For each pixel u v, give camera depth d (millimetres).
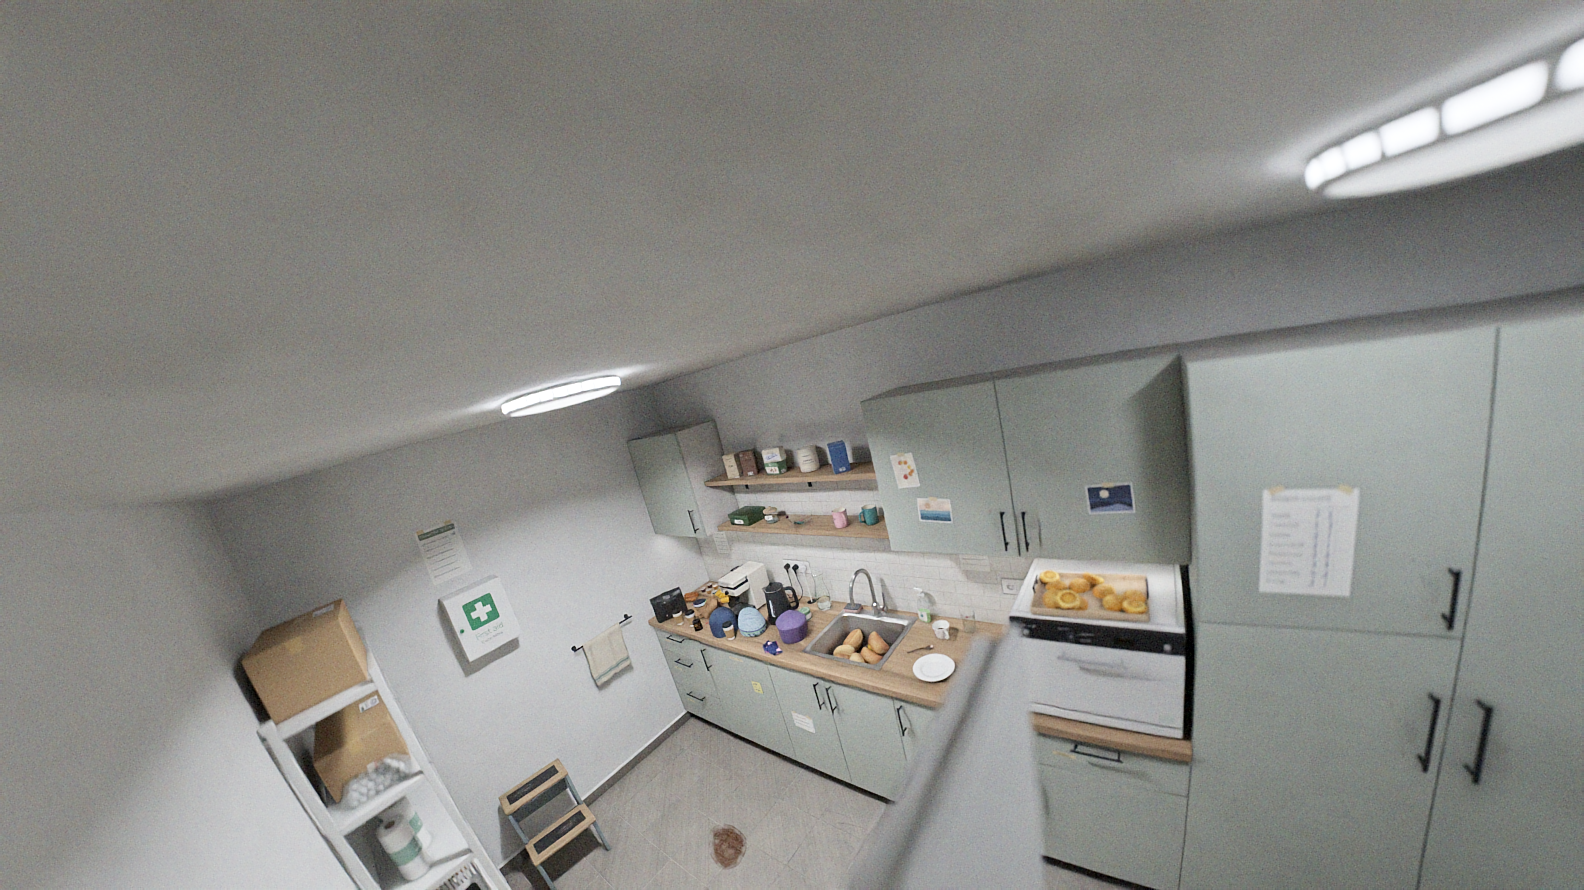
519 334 598
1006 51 215
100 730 595
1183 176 536
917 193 435
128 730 636
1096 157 416
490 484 2505
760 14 160
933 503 1932
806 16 166
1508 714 856
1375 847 1072
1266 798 1228
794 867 2134
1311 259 1240
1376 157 393
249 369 347
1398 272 1116
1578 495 726
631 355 1201
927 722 1981
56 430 330
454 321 447
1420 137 355
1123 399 1414
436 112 157
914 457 1922
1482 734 866
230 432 546
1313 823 1158
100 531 780
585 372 1304
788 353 2581
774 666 2523
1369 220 1122
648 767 3010
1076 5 181
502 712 2435
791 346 2555
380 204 202
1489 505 795
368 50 116
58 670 581
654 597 3172
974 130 312
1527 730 847
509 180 228
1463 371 769
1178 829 1429
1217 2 184
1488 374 749
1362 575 969
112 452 438
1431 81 310
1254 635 1156
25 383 243
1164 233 1101
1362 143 402
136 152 120
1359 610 988
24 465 407
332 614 1400
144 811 600
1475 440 784
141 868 563
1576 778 832
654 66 175
